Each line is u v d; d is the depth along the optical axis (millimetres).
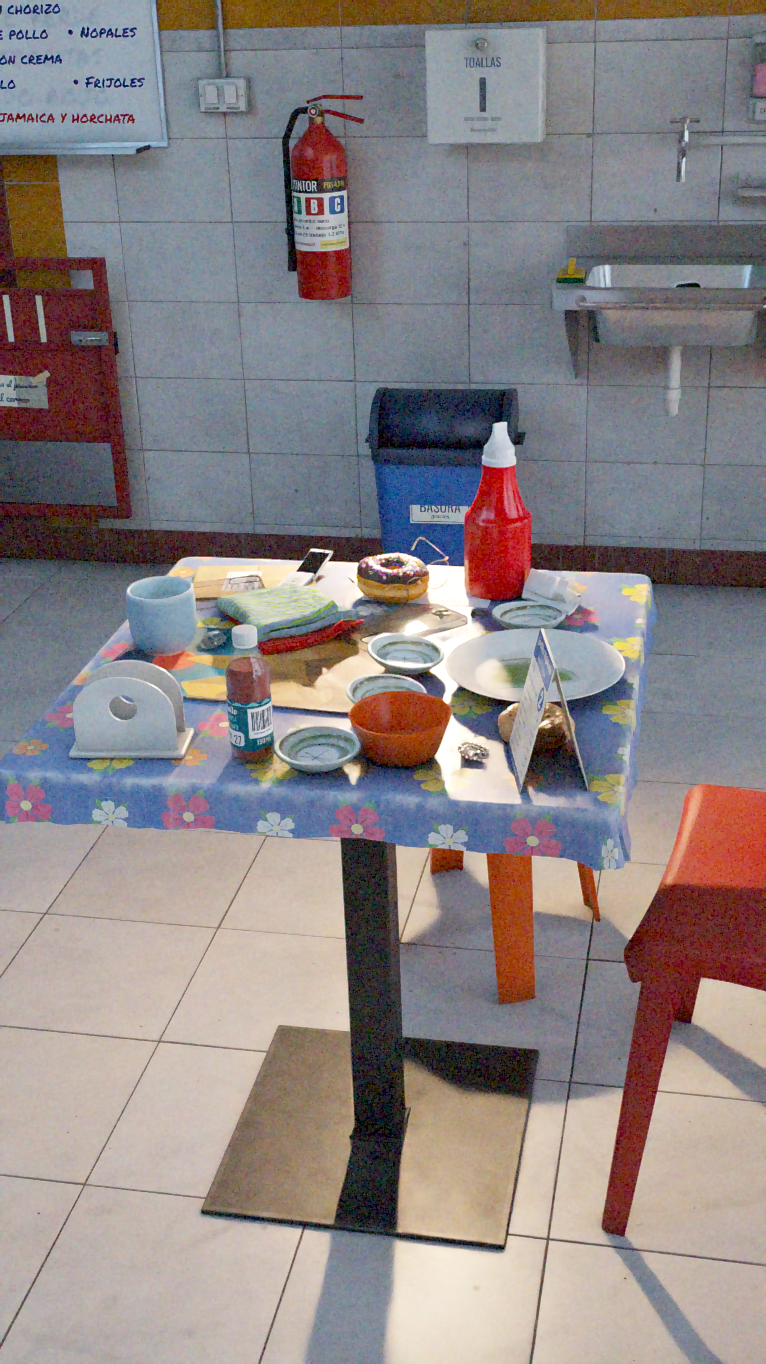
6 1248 2154
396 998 2237
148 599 2010
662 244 3913
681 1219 2162
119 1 3929
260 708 1755
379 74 3890
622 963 2704
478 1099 2385
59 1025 2597
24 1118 2393
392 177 3985
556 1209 2186
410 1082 2426
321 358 4212
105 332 4207
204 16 3914
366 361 4192
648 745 3431
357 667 2006
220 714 1902
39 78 4044
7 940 2827
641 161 3856
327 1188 2225
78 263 4146
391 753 1739
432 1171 2249
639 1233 2141
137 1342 2001
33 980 2714
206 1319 2031
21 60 4034
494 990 2646
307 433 4307
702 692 3664
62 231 4206
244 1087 2440
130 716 1842
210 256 4157
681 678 3736
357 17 3846
